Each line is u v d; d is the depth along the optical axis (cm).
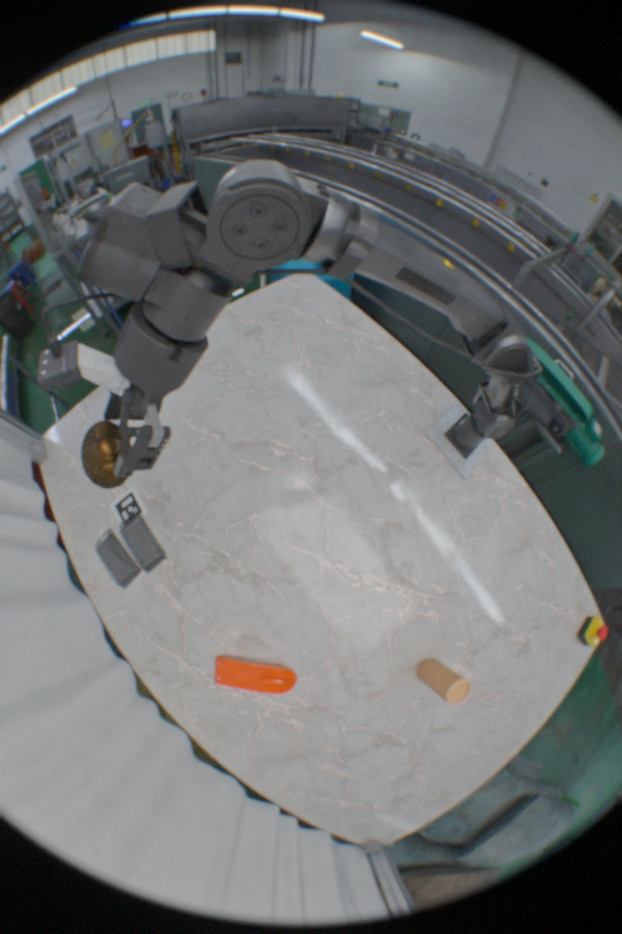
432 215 161.1
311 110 195.0
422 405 63.2
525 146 166.0
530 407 96.9
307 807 30.4
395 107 261.0
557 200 212.2
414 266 16.0
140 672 41.4
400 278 17.1
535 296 140.7
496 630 46.3
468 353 25.5
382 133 241.5
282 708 41.1
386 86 211.2
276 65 233.8
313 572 50.6
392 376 65.5
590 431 77.5
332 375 64.8
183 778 26.8
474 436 52.4
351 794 32.1
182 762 29.9
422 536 53.3
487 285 94.8
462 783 30.5
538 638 44.7
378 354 67.6
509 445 140.8
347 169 176.6
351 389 63.7
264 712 40.6
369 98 267.0
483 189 201.2
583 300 116.2
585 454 82.8
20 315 164.3
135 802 13.4
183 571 49.5
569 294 115.0
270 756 36.5
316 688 42.9
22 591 30.3
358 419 61.2
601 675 95.0
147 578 48.4
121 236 10.9
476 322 21.3
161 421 59.5
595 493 96.3
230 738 37.8
